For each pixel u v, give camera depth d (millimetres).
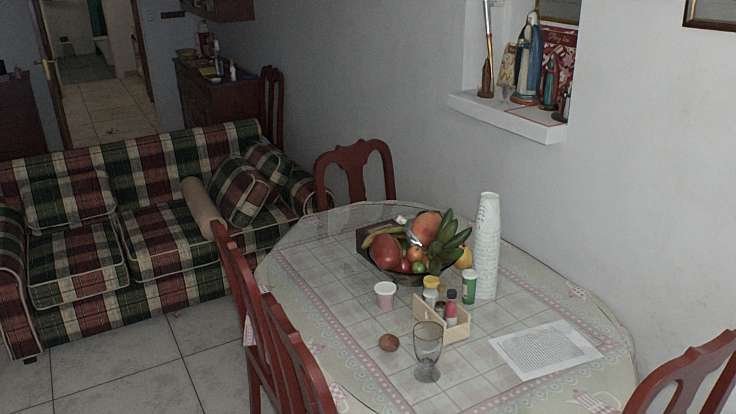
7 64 4824
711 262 1436
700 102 1367
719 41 1292
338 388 1438
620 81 1554
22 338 2576
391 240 1710
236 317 3002
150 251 2782
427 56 2332
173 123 5697
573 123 1736
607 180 1671
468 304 1740
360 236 1999
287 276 1930
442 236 1691
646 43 1457
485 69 2056
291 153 4072
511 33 2159
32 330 2585
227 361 2689
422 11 2290
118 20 8197
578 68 1670
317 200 2376
